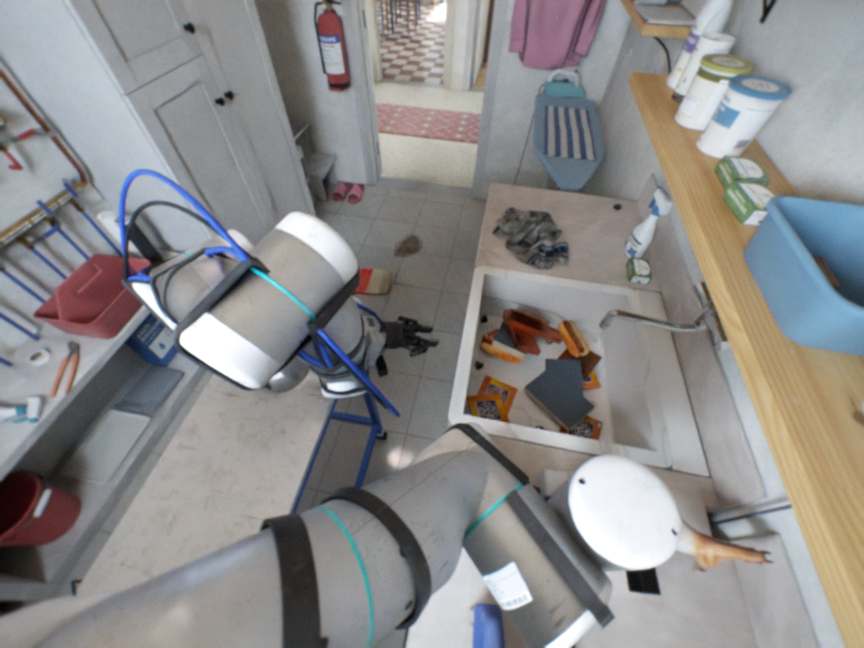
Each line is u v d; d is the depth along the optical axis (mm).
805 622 541
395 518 270
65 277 1425
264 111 1849
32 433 1158
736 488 711
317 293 364
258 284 333
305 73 2489
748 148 805
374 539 252
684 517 734
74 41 1051
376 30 4187
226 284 323
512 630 620
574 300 1180
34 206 1330
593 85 2220
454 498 316
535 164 2679
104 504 1471
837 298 398
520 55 2120
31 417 1160
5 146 1185
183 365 1876
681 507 746
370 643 235
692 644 613
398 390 1889
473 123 3872
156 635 171
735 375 780
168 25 1265
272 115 1918
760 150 800
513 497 347
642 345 1000
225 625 182
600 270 1185
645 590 446
